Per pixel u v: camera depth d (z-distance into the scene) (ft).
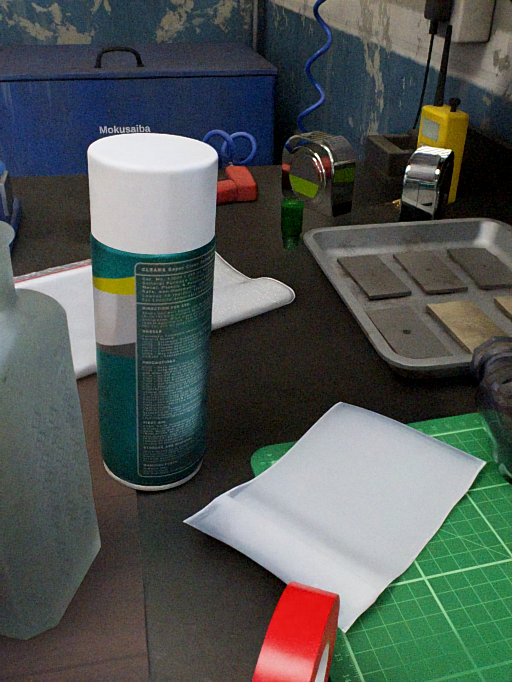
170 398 1.162
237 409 1.496
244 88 5.414
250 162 2.968
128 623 1.022
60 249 2.226
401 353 1.655
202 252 1.063
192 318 1.107
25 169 5.398
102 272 1.064
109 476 1.295
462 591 1.076
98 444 1.375
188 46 6.312
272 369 1.634
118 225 1.005
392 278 2.013
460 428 1.430
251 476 1.313
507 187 2.652
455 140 2.508
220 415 1.476
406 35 3.584
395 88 3.784
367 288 1.954
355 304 1.751
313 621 0.761
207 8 6.555
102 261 1.053
